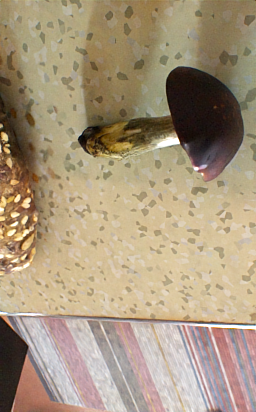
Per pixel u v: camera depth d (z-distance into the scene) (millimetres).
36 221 197
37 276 229
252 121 141
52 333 1816
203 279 181
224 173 154
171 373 1595
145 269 193
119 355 1684
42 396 2113
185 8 134
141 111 157
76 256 209
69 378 1921
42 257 220
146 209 177
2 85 180
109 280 206
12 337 94
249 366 1406
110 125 159
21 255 200
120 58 151
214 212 163
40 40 162
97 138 153
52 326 1793
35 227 199
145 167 168
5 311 259
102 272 206
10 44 169
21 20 162
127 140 140
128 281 201
